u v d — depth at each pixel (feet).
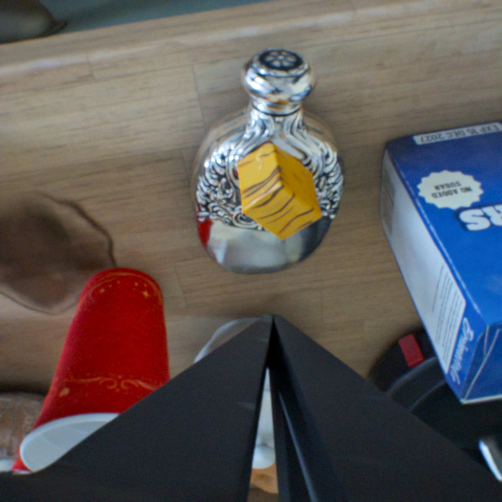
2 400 1.190
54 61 0.715
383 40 0.737
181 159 0.847
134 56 0.718
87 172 0.847
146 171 0.857
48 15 1.005
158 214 0.925
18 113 0.761
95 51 0.716
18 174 0.836
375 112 0.820
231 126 0.736
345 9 0.717
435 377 1.210
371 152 0.875
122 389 0.780
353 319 1.211
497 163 0.764
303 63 0.665
